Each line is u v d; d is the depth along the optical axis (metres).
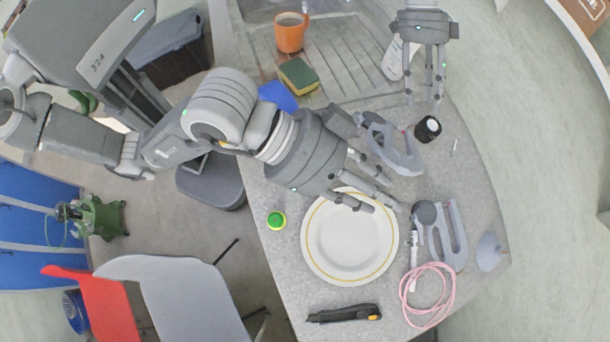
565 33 0.101
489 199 0.455
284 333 1.165
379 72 0.531
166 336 0.718
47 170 1.331
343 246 0.419
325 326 0.385
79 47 0.163
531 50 0.209
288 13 0.460
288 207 0.438
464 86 0.454
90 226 0.881
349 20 0.584
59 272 0.544
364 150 0.471
